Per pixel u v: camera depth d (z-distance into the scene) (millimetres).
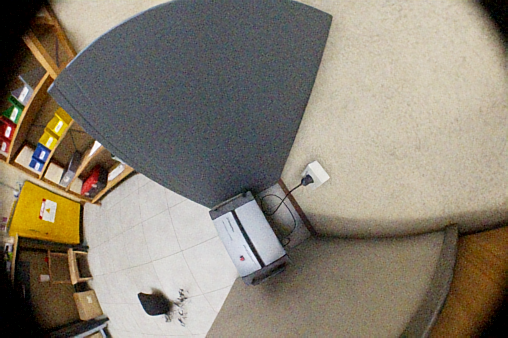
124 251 493
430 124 66
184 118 165
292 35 119
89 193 451
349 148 243
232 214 428
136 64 61
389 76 93
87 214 506
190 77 119
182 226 681
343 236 385
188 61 99
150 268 493
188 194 360
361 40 90
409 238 124
